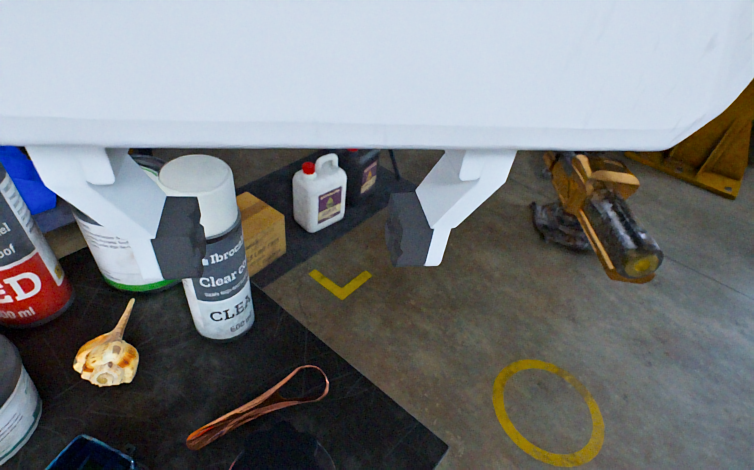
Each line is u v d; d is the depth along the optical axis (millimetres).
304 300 1750
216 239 378
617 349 1761
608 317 1884
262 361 465
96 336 462
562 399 1563
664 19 83
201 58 72
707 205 2665
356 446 411
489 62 82
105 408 409
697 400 1631
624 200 1839
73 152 87
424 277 1926
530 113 92
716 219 2561
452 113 88
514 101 89
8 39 66
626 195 1941
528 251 2142
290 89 79
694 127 103
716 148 2755
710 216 2578
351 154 1752
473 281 1944
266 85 77
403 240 124
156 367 445
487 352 1673
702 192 2774
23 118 74
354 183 1813
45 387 417
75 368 405
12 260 408
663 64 90
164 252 111
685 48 88
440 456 414
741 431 1560
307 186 1596
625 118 97
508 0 75
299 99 80
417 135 91
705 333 1885
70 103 73
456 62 81
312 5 70
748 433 1558
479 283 1940
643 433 1505
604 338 1795
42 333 457
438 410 1475
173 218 113
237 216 399
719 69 92
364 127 87
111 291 507
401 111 86
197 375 444
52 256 454
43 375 425
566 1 78
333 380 459
